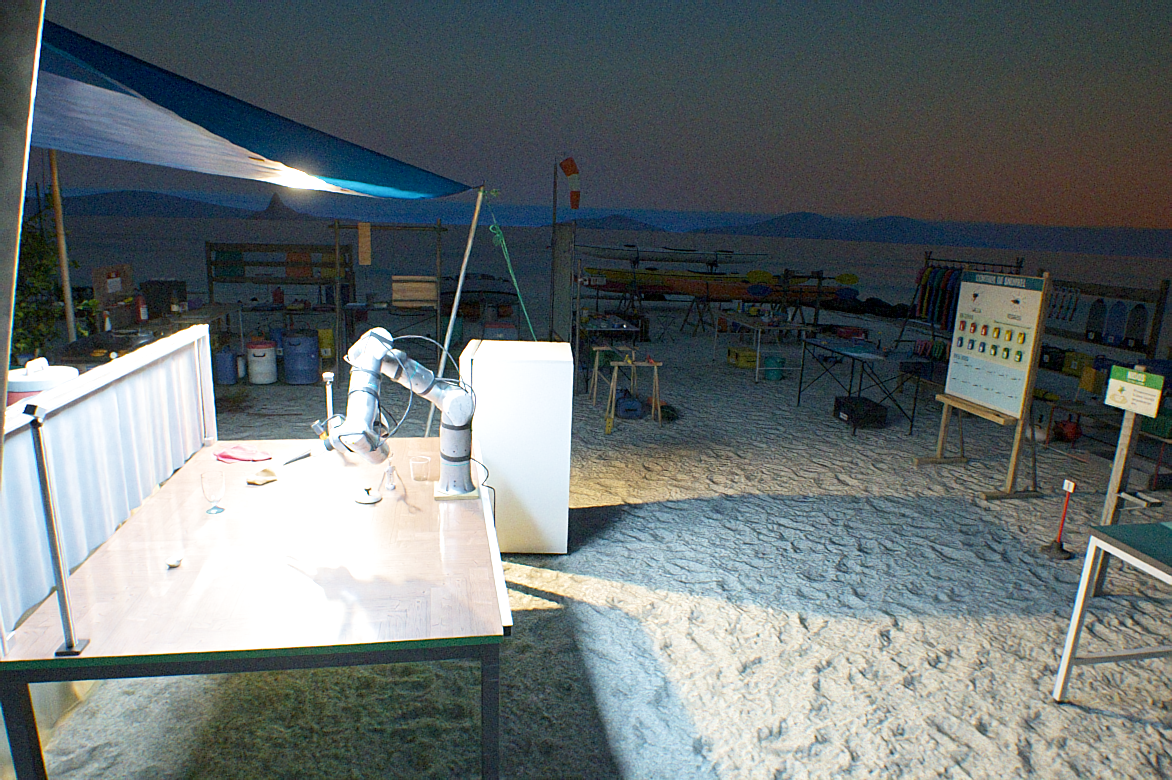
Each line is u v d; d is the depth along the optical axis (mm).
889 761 2567
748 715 2809
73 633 1765
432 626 1979
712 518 4774
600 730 2696
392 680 2941
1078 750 2631
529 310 16041
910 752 2615
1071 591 3891
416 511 2767
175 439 3093
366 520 2663
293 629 1928
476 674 3010
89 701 2692
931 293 10881
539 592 3720
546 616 3491
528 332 12741
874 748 2634
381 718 2707
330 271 11177
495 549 2478
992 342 5439
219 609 2006
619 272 14516
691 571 4014
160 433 2930
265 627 1930
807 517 4844
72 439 2208
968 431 7216
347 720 2685
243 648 1828
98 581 2119
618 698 2890
